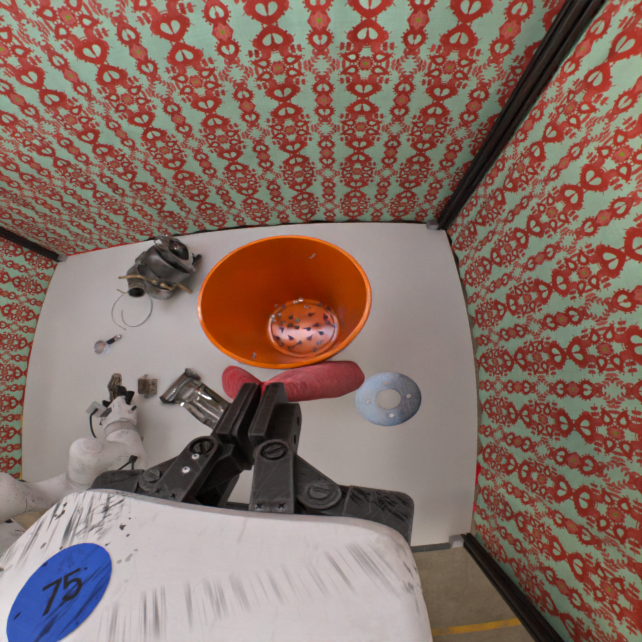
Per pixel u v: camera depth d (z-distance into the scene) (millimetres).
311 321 628
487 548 377
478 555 352
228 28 181
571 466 248
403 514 52
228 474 79
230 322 450
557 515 247
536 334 377
